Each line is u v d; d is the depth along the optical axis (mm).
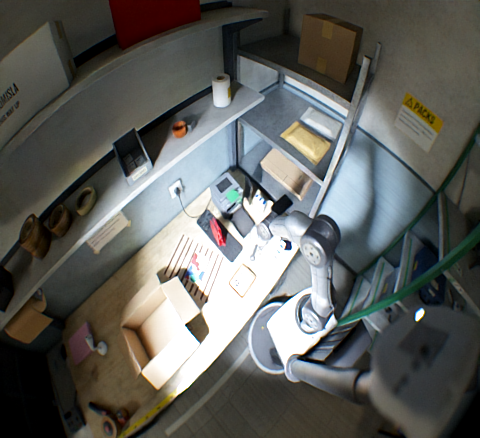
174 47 700
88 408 431
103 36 459
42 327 365
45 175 454
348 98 602
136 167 603
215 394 1127
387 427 633
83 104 503
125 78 599
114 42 462
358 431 728
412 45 575
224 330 802
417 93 655
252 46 947
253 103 836
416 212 881
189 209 1240
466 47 306
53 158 467
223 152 1317
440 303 522
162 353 604
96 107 551
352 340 394
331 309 434
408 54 616
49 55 216
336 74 678
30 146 370
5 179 299
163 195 1044
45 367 504
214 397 1110
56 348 640
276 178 1375
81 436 348
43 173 444
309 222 424
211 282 952
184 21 475
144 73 654
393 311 860
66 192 512
